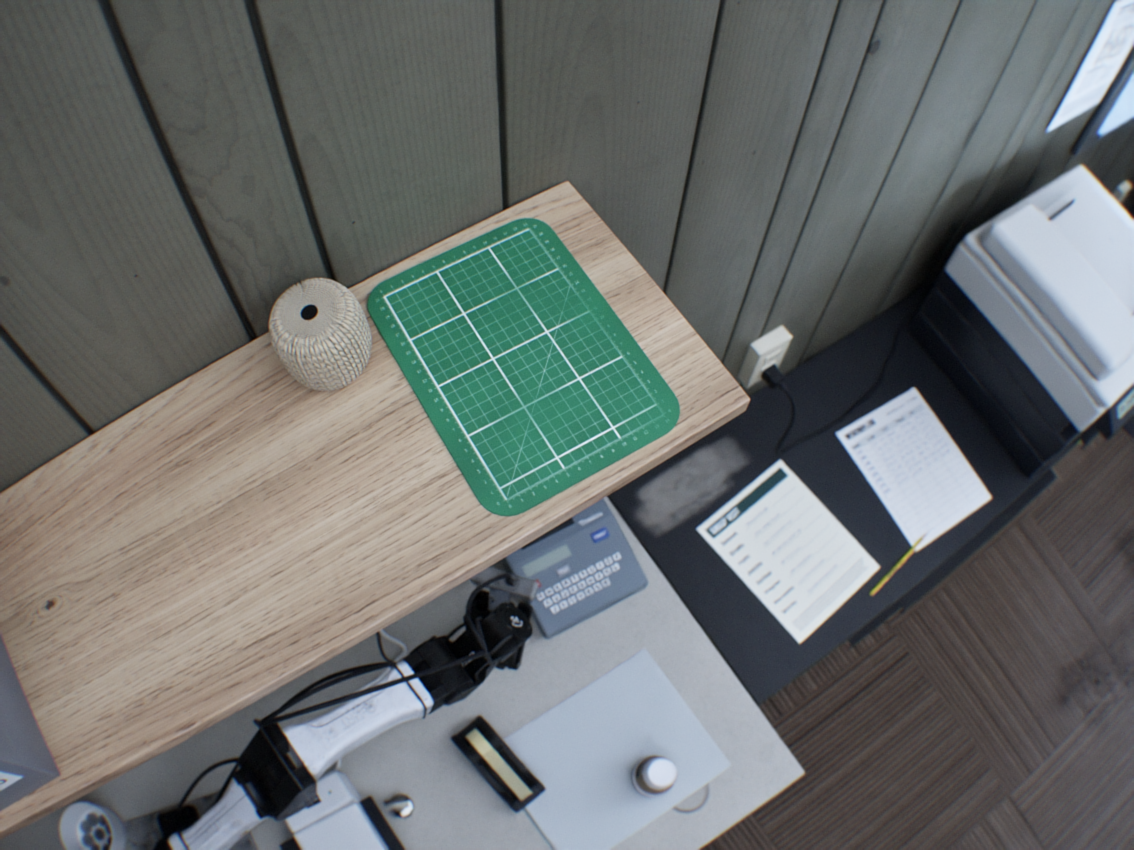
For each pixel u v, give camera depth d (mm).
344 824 1157
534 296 758
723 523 1621
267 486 680
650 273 1078
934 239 1649
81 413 668
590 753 1285
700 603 1556
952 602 2316
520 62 655
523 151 751
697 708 1321
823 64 899
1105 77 1458
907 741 2148
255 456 691
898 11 884
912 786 2094
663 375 732
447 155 700
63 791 563
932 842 2024
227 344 724
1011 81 1228
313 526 667
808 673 2230
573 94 724
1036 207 1463
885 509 1640
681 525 1618
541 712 1313
